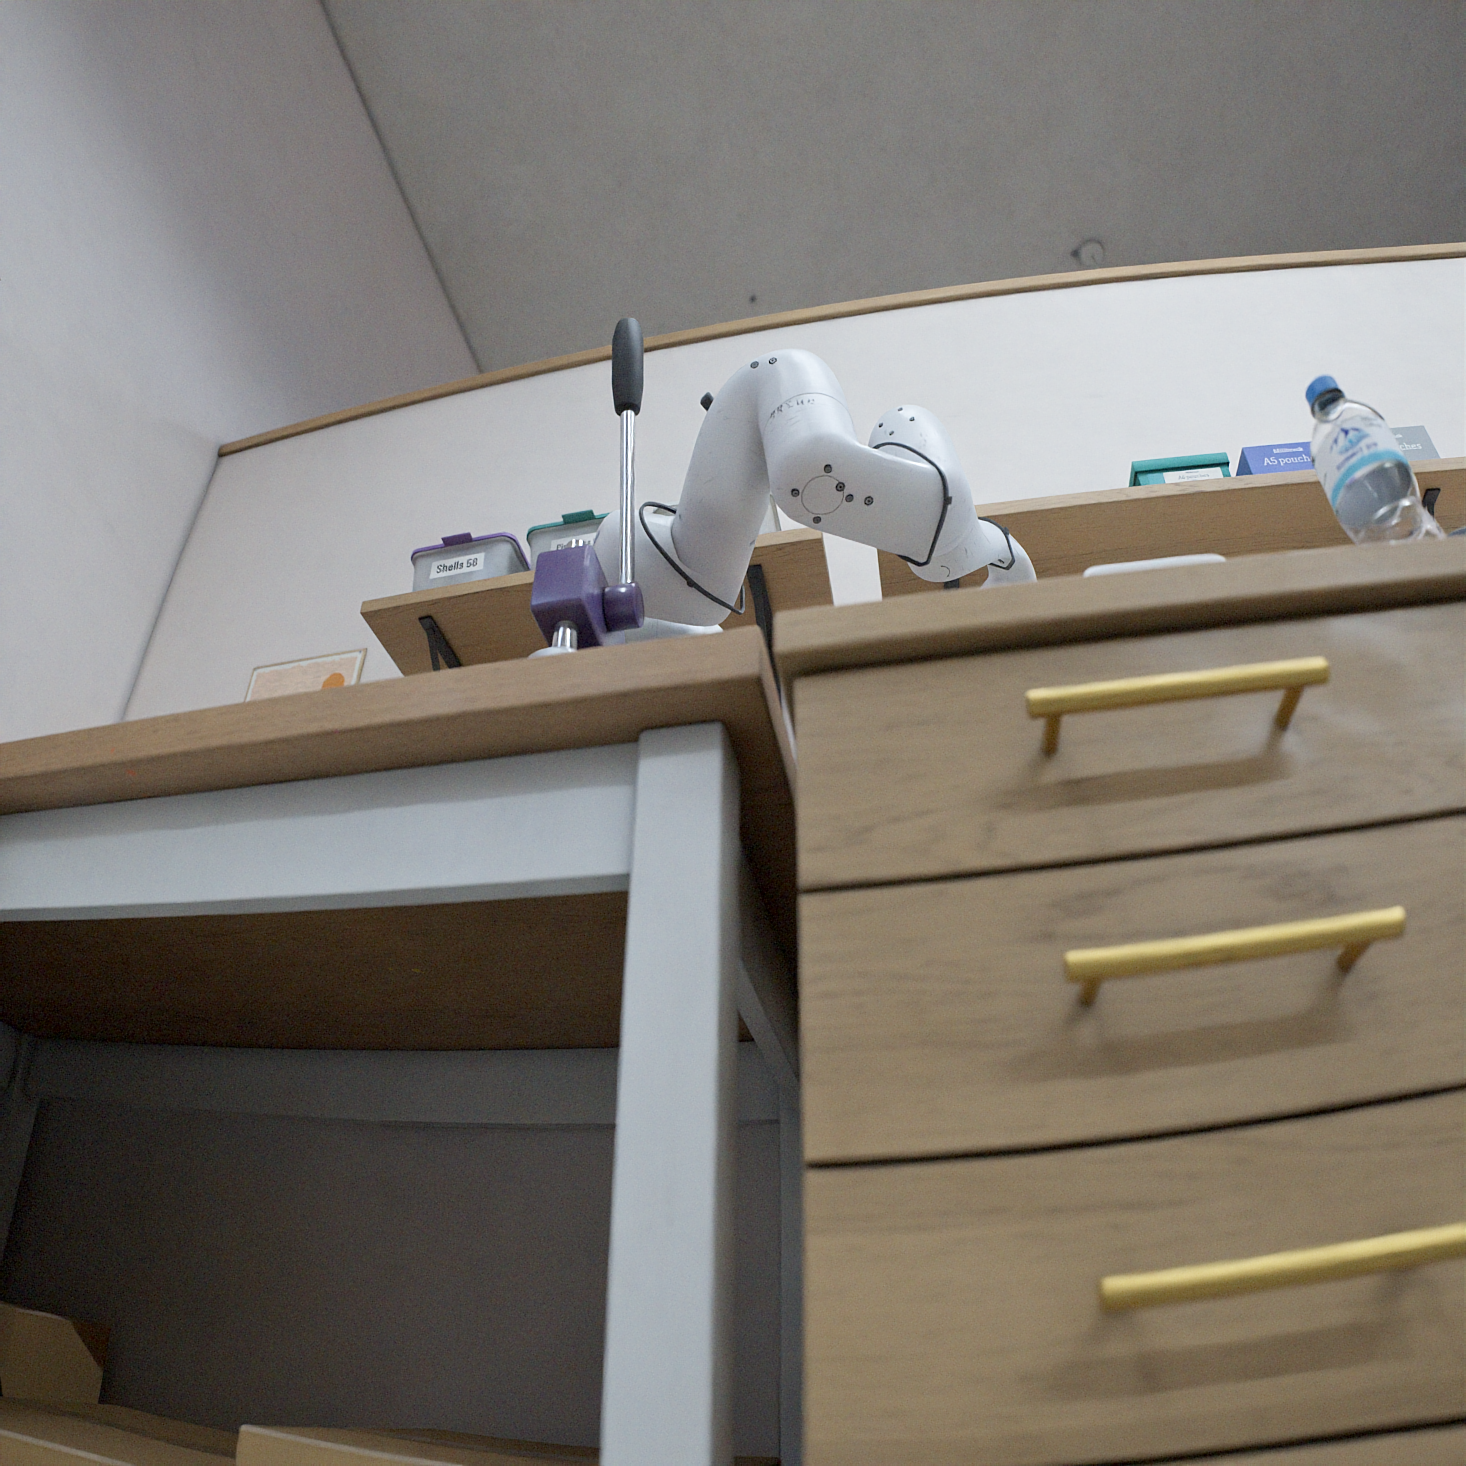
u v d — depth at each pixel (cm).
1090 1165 39.0
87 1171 127.9
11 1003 120.9
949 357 169.2
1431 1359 31.4
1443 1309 32.2
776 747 63.6
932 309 176.7
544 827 61.5
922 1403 35.9
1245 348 155.7
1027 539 126.6
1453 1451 29.7
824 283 334.9
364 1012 109.4
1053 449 153.4
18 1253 123.2
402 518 180.8
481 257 327.7
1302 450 118.3
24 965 106.7
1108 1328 35.5
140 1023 121.5
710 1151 48.3
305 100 246.3
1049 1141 39.9
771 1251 105.3
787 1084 94.8
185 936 94.1
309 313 248.8
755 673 57.8
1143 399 154.7
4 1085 127.9
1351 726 45.4
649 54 271.2
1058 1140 39.9
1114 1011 41.9
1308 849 43.1
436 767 65.8
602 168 301.6
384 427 197.1
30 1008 121.8
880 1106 42.4
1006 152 291.3
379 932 89.9
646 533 94.2
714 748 60.1
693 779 59.3
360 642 167.1
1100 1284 33.2
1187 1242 36.4
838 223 315.9
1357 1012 38.9
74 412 163.6
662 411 178.4
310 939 92.4
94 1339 96.2
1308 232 300.6
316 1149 122.8
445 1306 109.4
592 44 268.5
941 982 44.5
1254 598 49.0
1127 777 47.2
